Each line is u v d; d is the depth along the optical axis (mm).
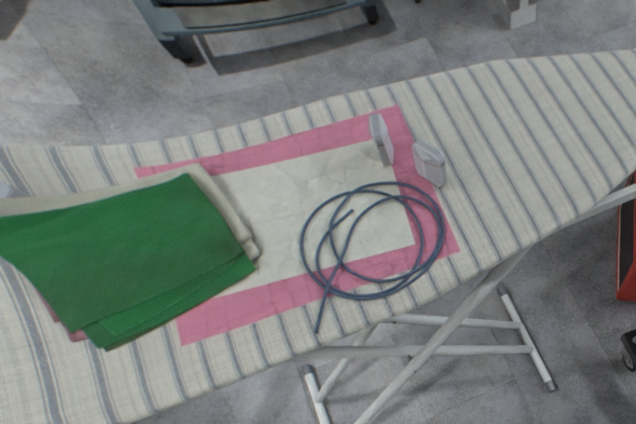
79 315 514
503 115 631
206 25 1673
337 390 1392
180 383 499
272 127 620
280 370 1412
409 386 1398
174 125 1725
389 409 1373
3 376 501
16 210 542
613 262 1553
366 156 604
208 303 529
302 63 1848
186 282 527
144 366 504
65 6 1843
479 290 788
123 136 1697
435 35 1913
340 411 1370
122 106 1737
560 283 1524
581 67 663
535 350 1417
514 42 1904
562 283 1525
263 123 624
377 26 1924
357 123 623
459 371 1415
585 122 628
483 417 1366
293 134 615
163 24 1665
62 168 585
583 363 1428
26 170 581
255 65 1836
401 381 1008
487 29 1928
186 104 1759
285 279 541
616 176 601
